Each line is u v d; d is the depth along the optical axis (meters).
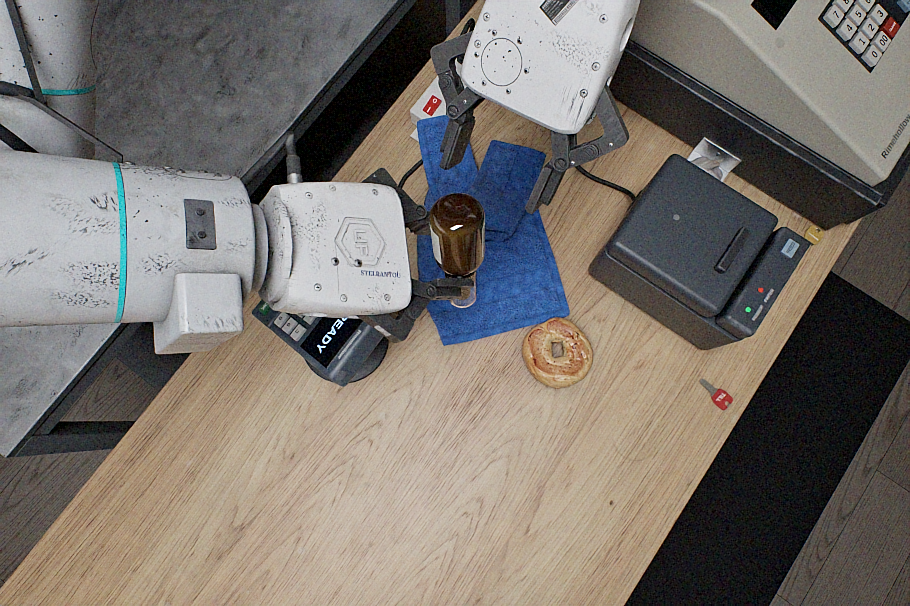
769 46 0.648
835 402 1.657
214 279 0.338
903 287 1.733
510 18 0.382
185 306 0.327
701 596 1.558
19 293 0.296
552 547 0.730
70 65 0.342
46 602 0.721
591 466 0.749
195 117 0.913
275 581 0.724
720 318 0.662
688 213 0.669
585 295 0.794
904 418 1.658
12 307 0.300
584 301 0.792
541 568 0.725
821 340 1.692
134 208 0.320
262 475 0.749
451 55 0.427
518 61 0.392
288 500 0.743
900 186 1.796
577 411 0.763
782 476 1.618
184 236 0.333
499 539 0.732
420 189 0.825
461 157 0.477
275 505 0.742
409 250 0.808
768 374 1.674
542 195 0.444
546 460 0.751
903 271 1.743
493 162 0.819
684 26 0.677
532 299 0.785
